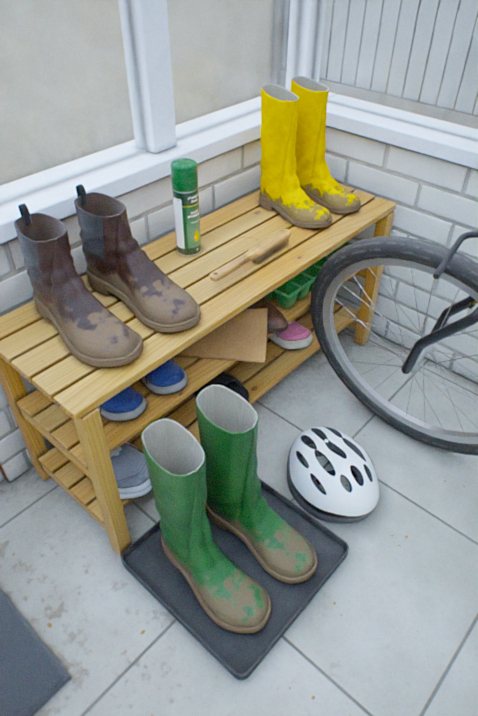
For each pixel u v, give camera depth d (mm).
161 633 1075
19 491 1316
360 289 1730
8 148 2521
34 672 1009
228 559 1114
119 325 963
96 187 1112
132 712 971
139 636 1068
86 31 2545
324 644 1060
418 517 1271
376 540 1226
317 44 1485
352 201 1371
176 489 946
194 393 1421
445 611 1108
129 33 1101
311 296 1356
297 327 1557
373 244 1109
